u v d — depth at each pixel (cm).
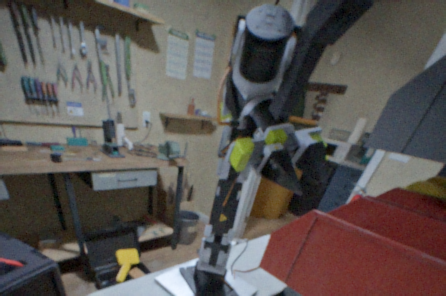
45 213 207.8
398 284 16.2
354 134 316.5
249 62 28.3
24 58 146.8
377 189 166.6
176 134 239.8
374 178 165.9
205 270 64.5
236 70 30.4
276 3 28.4
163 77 202.4
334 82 334.2
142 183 184.7
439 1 245.9
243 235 307.5
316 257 20.0
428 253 21.8
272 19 26.2
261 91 30.3
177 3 179.0
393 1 269.4
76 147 180.5
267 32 25.7
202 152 272.1
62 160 150.4
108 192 231.6
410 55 272.8
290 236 21.2
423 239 21.7
